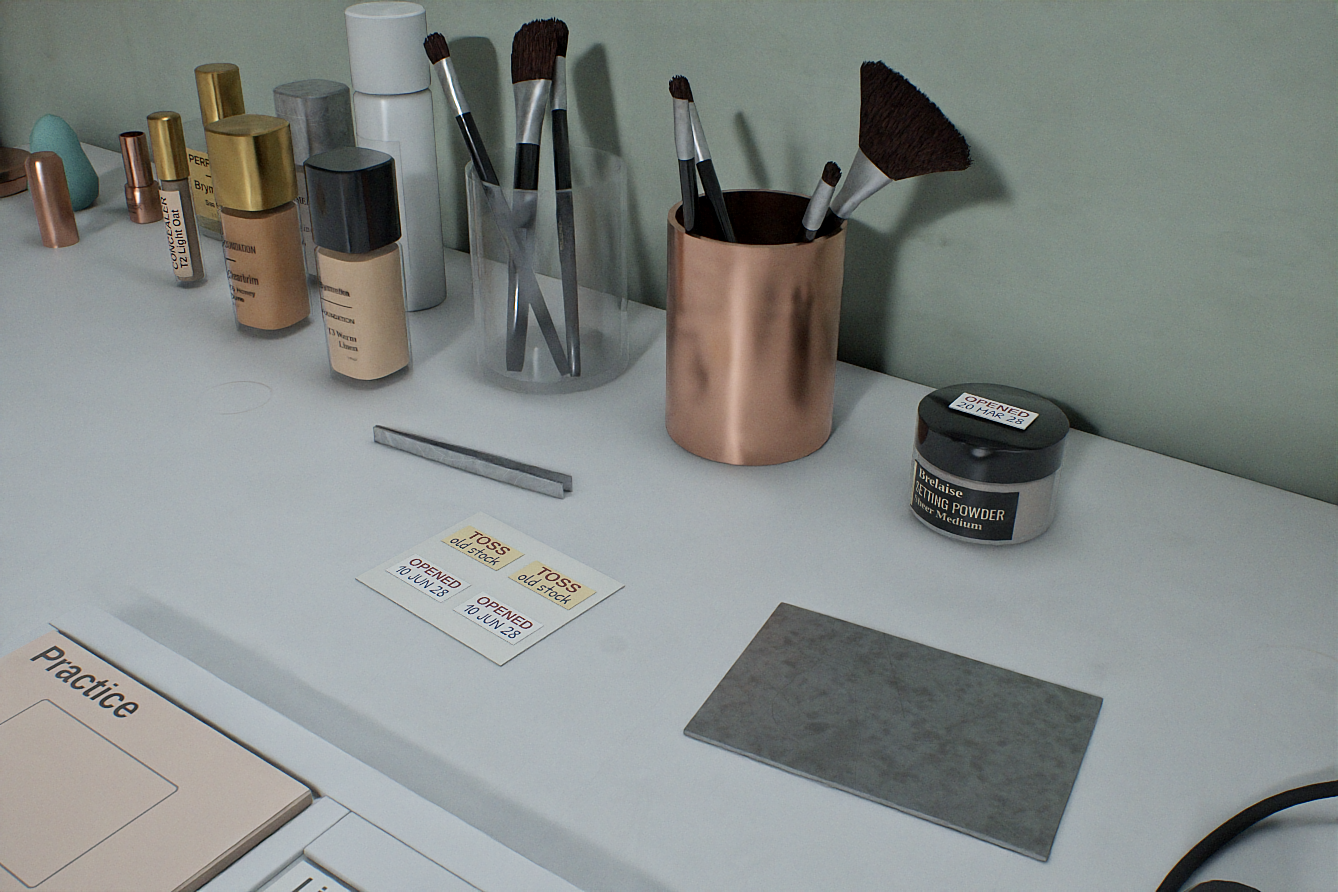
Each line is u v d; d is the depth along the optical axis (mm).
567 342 599
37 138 788
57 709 378
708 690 416
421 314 676
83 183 803
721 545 489
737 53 614
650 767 385
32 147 792
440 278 681
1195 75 500
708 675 423
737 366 520
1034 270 570
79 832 337
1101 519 508
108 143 948
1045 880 349
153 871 326
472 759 387
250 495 517
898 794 374
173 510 507
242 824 340
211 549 483
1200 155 510
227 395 593
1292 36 475
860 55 578
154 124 660
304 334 652
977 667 424
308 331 656
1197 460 560
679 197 666
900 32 563
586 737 396
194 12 833
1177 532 500
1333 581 473
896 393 602
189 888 324
